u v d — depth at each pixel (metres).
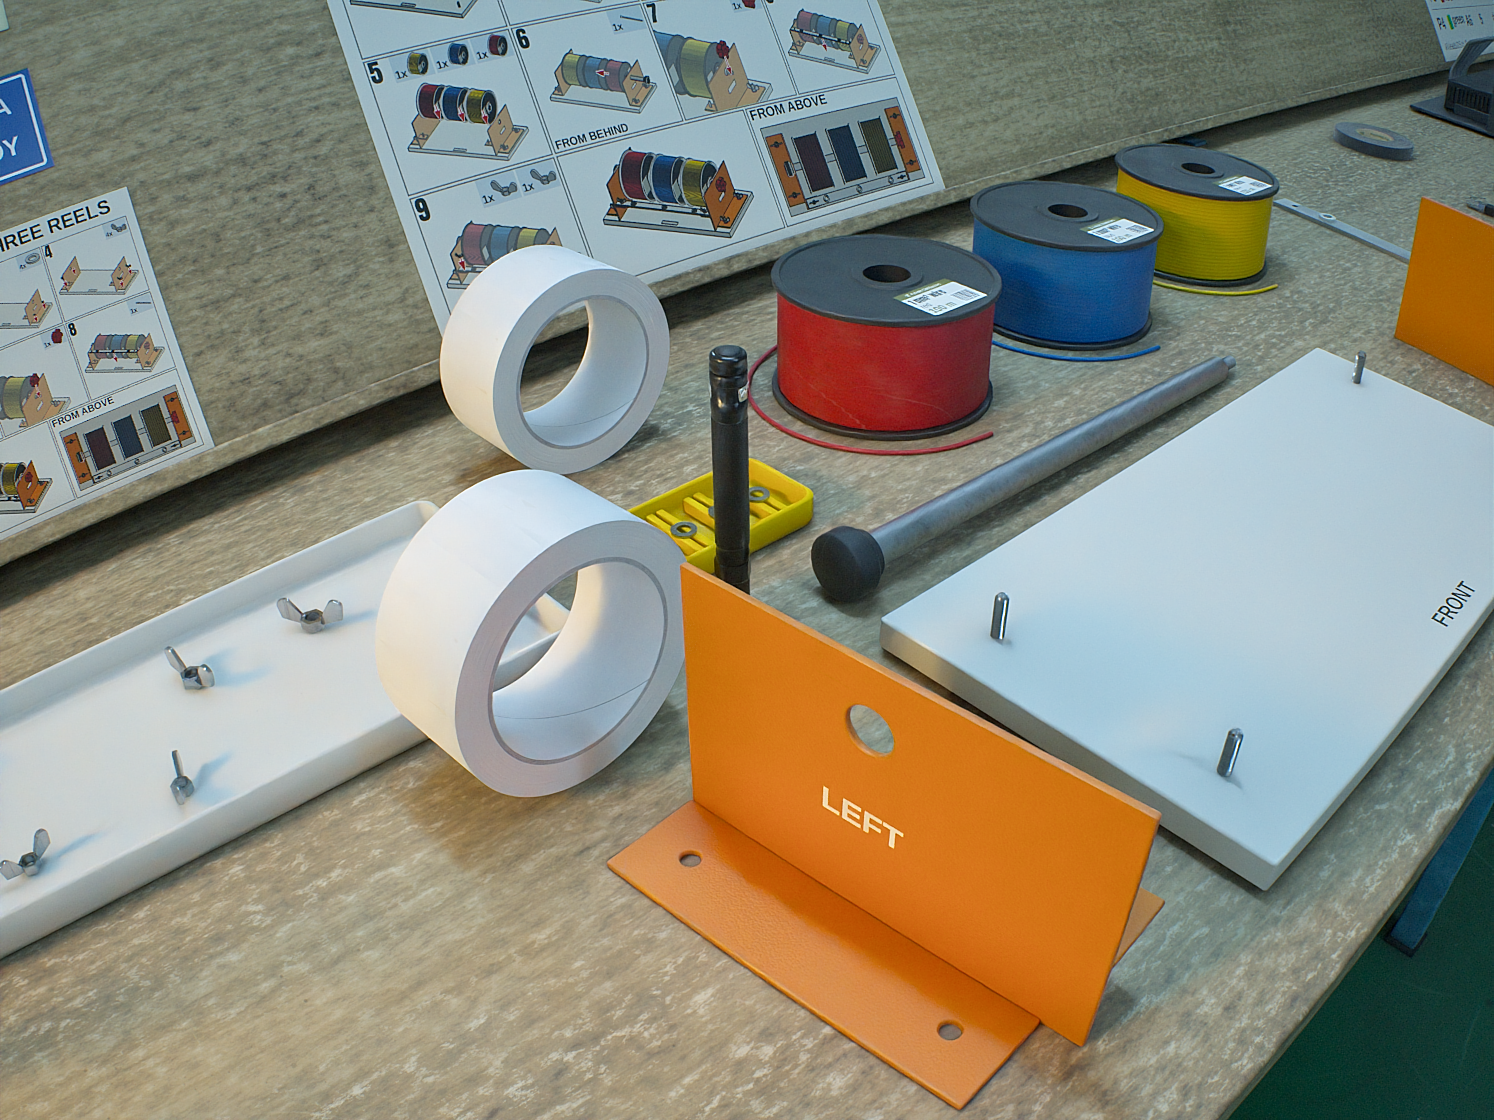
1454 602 0.509
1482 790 1.134
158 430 0.608
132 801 0.449
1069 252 0.720
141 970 0.386
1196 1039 0.360
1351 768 0.430
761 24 0.828
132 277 0.597
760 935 0.401
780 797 0.413
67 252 0.576
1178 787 0.428
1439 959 1.267
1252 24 1.206
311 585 0.563
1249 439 0.628
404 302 0.687
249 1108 0.344
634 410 0.652
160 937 0.398
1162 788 0.428
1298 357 0.751
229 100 0.624
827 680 0.368
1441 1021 1.195
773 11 0.834
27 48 0.556
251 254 0.635
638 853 0.432
